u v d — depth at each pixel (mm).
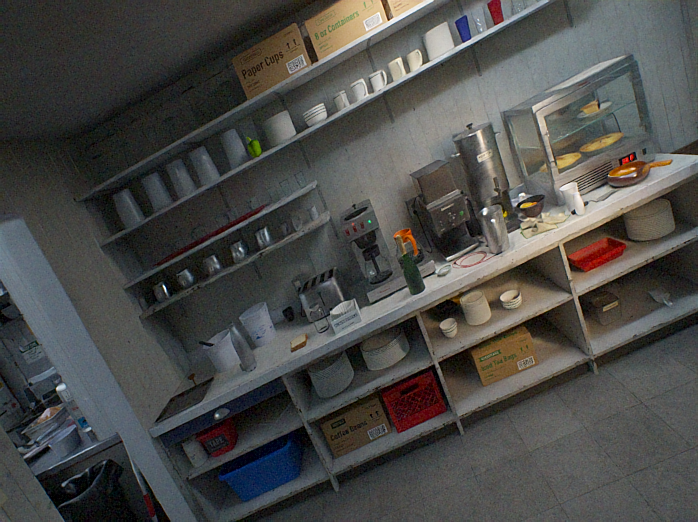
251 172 2683
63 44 1539
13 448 1586
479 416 2406
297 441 2674
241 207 2733
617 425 1968
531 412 2282
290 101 2588
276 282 2851
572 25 2500
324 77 2558
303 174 2689
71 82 1856
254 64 2283
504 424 2298
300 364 2230
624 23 2507
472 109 2610
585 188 2282
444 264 2385
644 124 2189
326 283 2488
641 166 2178
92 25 1518
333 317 2283
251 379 2255
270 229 2768
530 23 2502
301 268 2831
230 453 2426
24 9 1254
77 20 1443
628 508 1633
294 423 2383
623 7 2487
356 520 2203
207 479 2627
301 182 2701
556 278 2330
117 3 1469
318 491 2510
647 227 2249
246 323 2593
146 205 2724
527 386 2315
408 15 2231
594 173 2264
